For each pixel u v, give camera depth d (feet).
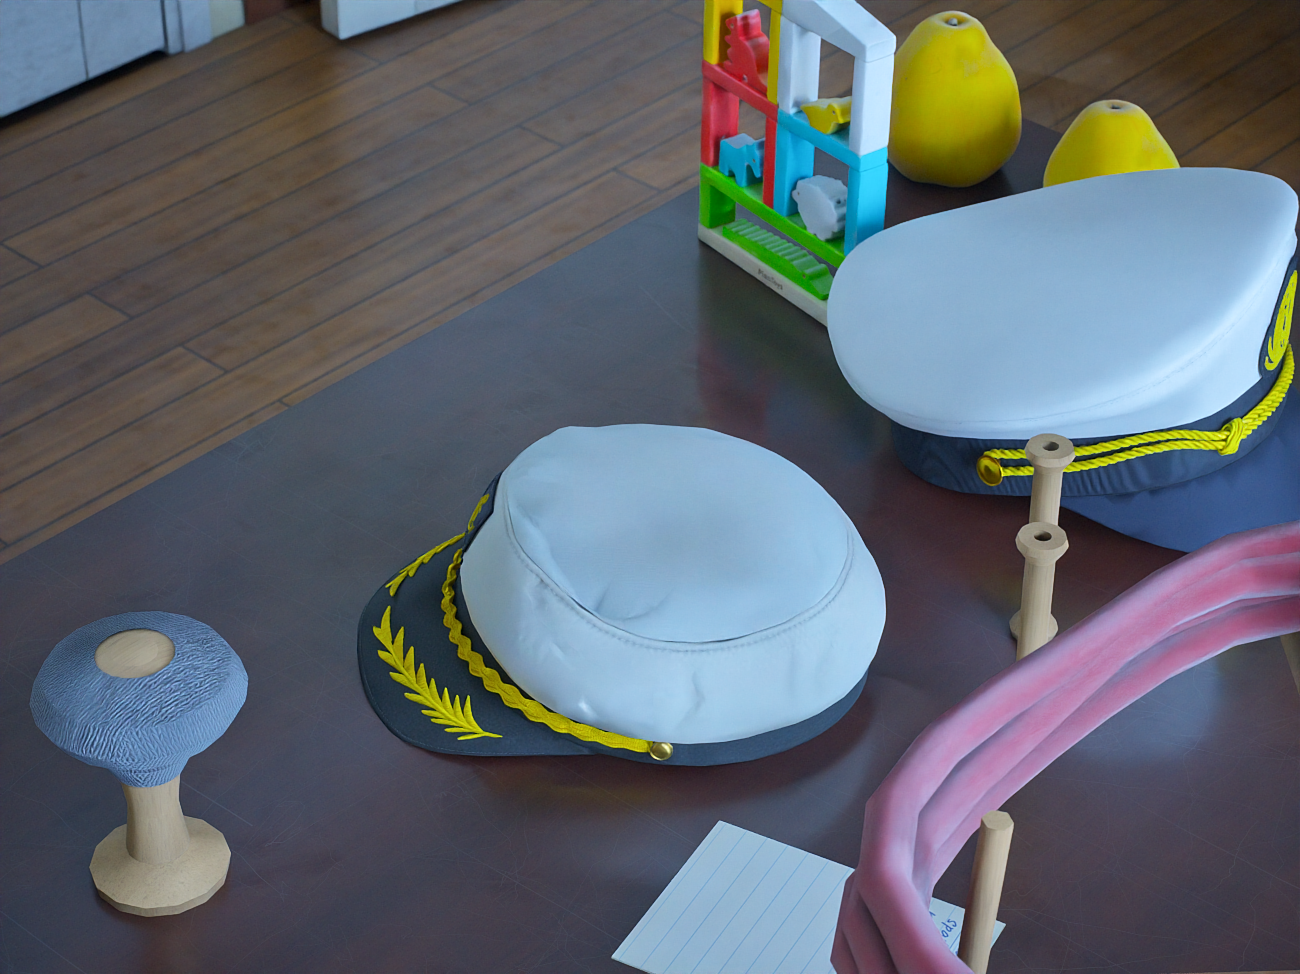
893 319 5.068
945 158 5.946
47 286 10.482
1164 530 4.980
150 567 5.001
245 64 11.831
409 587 4.868
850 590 4.595
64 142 11.318
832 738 4.648
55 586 4.959
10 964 4.245
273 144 11.308
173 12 11.802
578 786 4.556
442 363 5.506
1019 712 3.652
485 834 4.468
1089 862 4.420
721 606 4.477
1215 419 4.959
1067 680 3.705
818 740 4.644
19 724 4.672
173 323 10.288
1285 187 5.099
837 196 5.490
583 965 4.245
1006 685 3.650
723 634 4.477
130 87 11.674
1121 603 3.802
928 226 5.291
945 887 4.376
